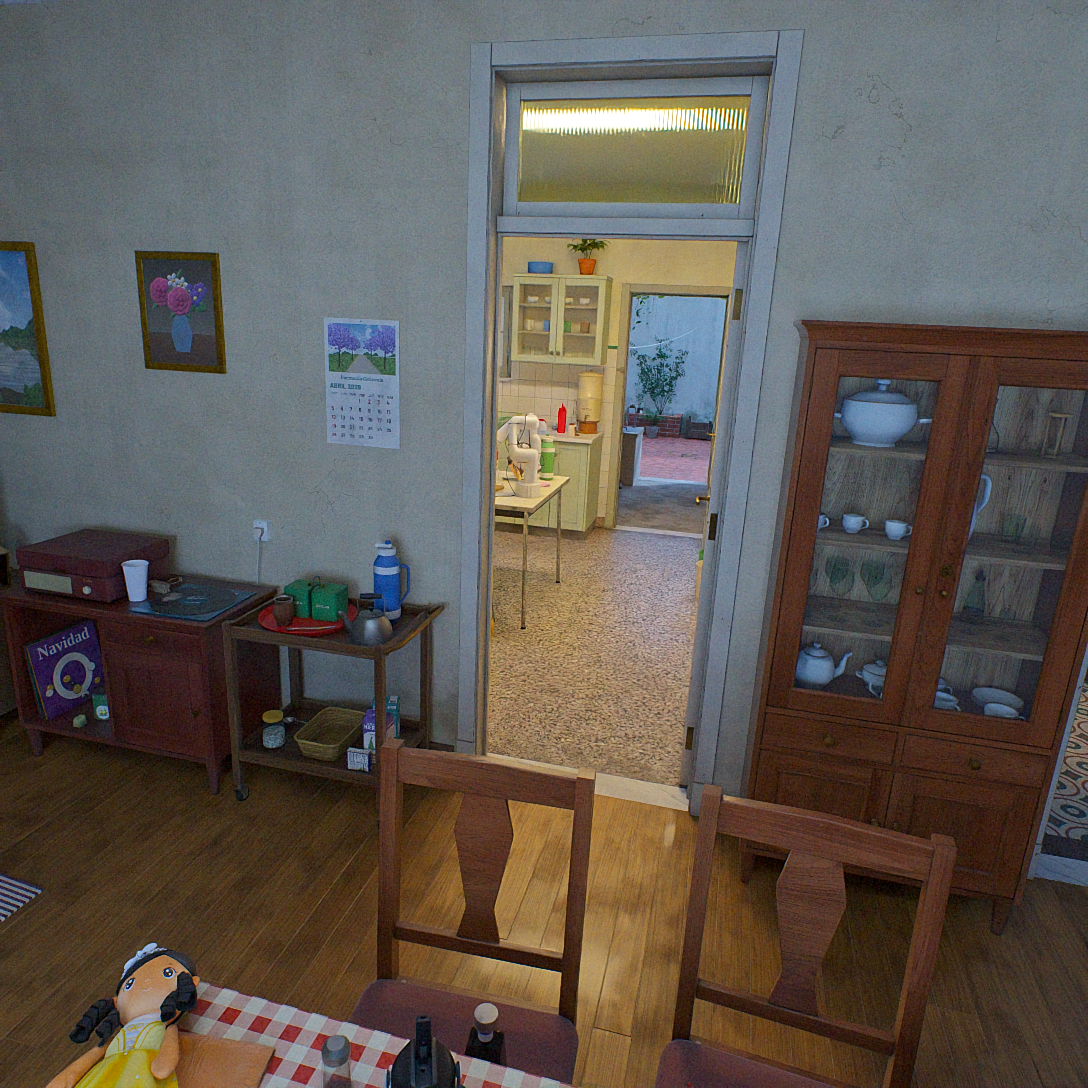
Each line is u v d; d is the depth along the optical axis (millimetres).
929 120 2180
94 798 2838
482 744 3169
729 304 5498
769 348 2438
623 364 6610
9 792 2850
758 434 2513
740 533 2591
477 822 1482
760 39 2218
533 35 2382
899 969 2233
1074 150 2114
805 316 2389
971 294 2262
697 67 2322
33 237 3013
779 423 2488
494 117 2480
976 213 2208
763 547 2602
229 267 2835
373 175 2616
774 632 2298
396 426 2819
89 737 2955
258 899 2386
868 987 2166
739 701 2762
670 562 6079
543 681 3940
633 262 6404
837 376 2076
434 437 2801
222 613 2781
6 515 3406
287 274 2785
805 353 2140
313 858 2578
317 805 2858
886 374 2045
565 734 3437
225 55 2640
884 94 2191
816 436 2130
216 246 2827
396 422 2815
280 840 2658
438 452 2812
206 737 2808
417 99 2517
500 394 6970
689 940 1430
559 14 2349
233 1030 1101
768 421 2495
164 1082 955
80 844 2593
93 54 2759
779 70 2225
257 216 2758
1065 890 2592
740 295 2566
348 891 2437
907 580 2164
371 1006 1493
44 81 2834
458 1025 1460
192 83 2694
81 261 2986
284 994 2057
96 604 2811
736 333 2600
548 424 6908
